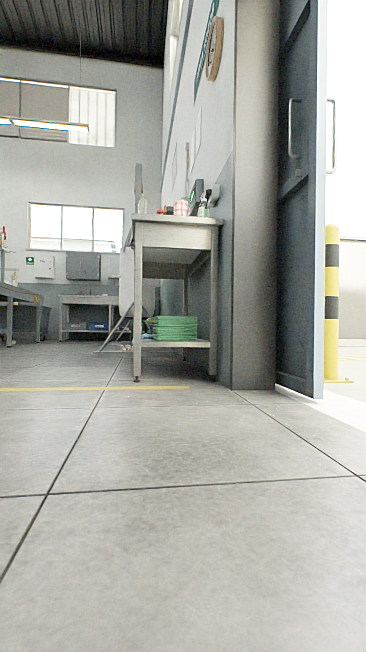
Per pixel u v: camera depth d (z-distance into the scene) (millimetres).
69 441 810
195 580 370
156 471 648
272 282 1538
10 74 6554
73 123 5352
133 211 6914
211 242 1754
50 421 978
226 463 691
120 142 6878
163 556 408
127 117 6901
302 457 729
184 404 1220
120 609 330
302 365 1416
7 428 906
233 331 1509
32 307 5634
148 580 369
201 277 2339
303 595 351
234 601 342
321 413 1115
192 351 2684
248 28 1524
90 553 411
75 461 691
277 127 1544
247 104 1522
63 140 6767
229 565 394
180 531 458
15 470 644
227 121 1691
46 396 1325
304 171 1350
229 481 610
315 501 543
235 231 1512
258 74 1531
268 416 1067
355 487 594
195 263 2248
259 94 1531
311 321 1279
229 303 1603
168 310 4935
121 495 554
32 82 6679
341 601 344
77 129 5440
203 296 2256
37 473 632
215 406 1194
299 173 1370
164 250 1847
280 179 1666
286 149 1602
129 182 6904
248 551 419
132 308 3349
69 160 6721
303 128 1437
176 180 4085
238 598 346
